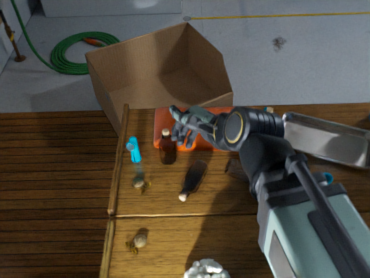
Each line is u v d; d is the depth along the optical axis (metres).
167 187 0.881
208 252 0.770
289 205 0.433
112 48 2.066
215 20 2.765
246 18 2.770
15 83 2.346
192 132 0.798
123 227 0.814
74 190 1.785
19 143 2.001
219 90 2.146
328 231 0.404
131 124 1.024
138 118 1.039
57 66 2.428
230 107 1.049
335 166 0.906
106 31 2.714
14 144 1.997
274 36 2.600
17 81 2.359
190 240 0.789
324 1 2.898
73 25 2.784
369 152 0.915
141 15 2.848
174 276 0.739
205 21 2.760
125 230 0.809
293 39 2.568
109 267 0.755
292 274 0.396
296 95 2.185
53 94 2.263
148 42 2.152
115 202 0.842
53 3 2.790
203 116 0.688
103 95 1.944
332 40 2.545
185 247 0.779
